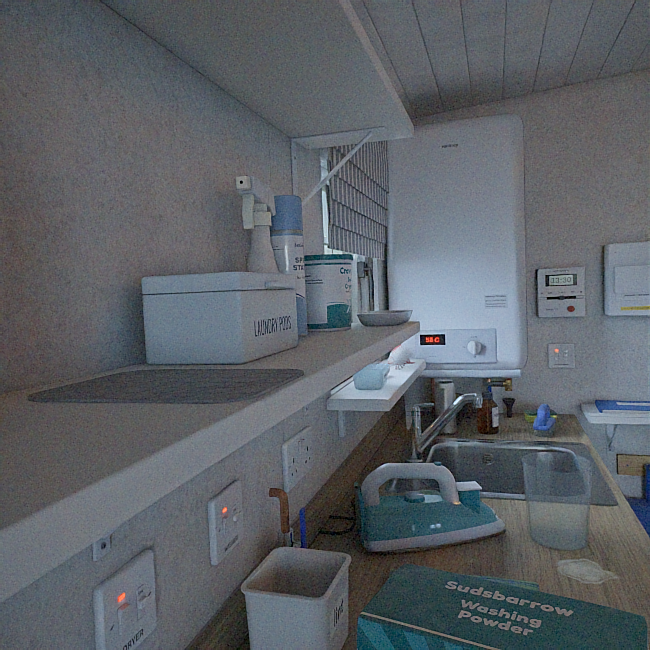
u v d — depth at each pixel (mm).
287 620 712
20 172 470
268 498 948
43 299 489
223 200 816
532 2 1370
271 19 621
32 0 490
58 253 507
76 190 531
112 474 229
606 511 1200
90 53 556
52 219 502
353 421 1515
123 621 565
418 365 1753
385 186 1797
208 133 779
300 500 1099
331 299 957
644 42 1702
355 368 617
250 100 872
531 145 2040
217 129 805
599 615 426
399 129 1067
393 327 993
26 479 227
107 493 224
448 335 1889
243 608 807
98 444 276
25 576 186
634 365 2001
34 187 484
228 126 839
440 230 1875
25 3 483
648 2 1452
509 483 1718
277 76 781
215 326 566
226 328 563
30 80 484
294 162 1100
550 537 1088
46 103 500
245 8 595
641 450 2015
